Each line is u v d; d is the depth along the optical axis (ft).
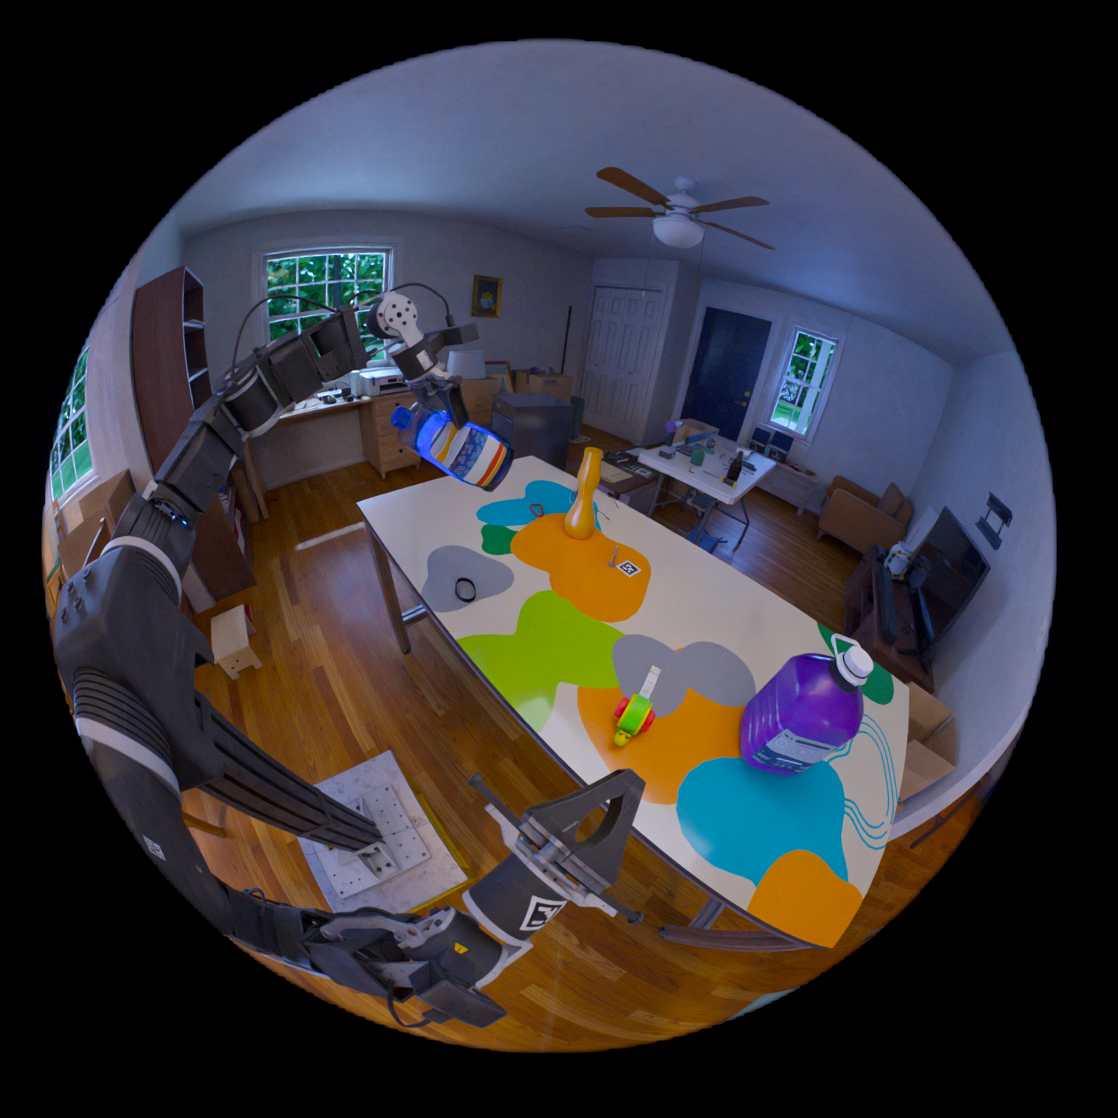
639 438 14.014
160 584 0.532
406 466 9.540
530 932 0.430
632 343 12.467
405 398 8.331
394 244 6.882
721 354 11.944
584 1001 1.282
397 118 1.910
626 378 13.364
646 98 1.536
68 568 1.241
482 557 2.804
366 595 5.591
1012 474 1.931
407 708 4.060
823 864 0.938
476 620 2.249
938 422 6.443
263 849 2.013
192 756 0.383
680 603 2.609
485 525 3.196
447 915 0.440
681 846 1.176
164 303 1.860
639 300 11.385
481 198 5.870
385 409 8.088
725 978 1.260
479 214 7.118
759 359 10.889
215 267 3.833
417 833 1.793
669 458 5.964
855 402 8.773
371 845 1.498
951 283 1.622
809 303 8.458
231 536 4.531
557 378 10.758
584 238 8.998
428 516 3.214
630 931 2.060
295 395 1.051
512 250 9.370
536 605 2.434
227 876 1.425
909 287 3.207
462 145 3.165
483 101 1.843
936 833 1.611
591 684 1.942
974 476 3.603
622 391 13.765
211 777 0.413
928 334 4.628
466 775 3.469
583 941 1.976
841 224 2.802
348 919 0.359
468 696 4.369
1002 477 2.335
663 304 10.695
